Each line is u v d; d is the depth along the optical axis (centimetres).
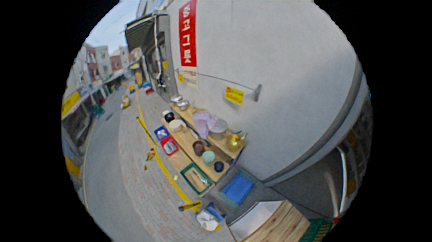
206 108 133.3
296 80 39.6
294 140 60.3
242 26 38.9
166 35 86.0
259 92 65.4
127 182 101.7
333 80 16.8
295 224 22.0
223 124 102.0
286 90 48.8
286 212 36.5
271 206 66.7
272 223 32.6
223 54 66.5
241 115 93.3
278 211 39.9
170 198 105.7
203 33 61.8
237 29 42.9
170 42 100.6
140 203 81.1
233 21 38.9
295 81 40.5
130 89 433.3
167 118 140.6
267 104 66.2
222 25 46.2
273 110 64.7
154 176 129.5
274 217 36.6
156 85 335.0
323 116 32.8
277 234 21.6
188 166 116.1
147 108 295.2
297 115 50.4
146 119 247.1
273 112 65.5
